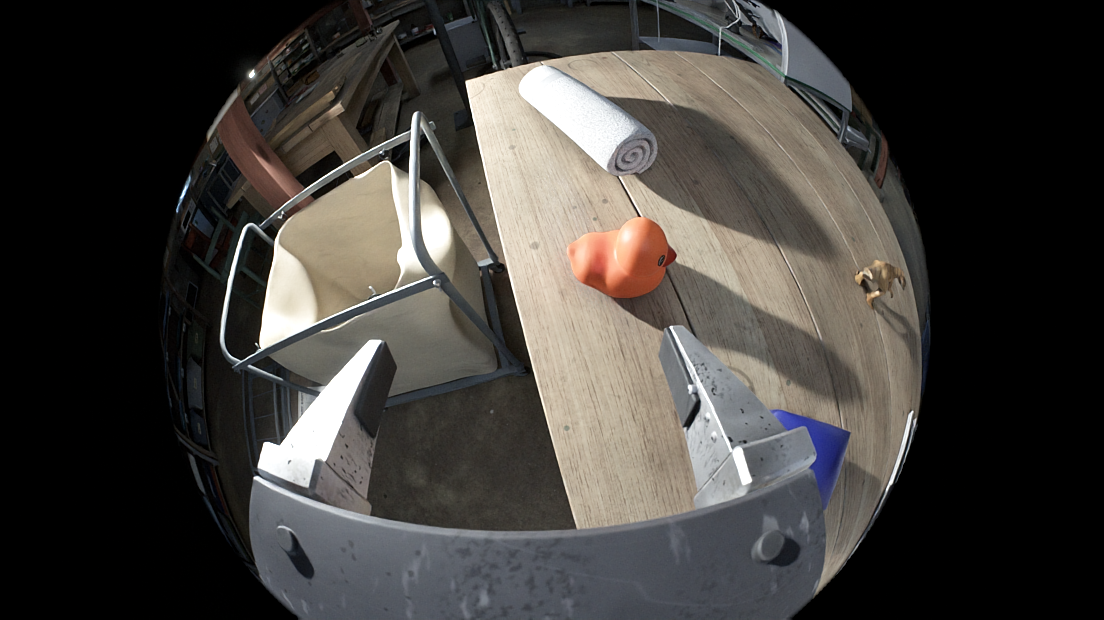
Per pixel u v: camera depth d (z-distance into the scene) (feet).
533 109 1.611
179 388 2.955
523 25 8.070
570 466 0.984
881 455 0.658
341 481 0.231
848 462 0.755
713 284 1.121
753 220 1.190
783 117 1.439
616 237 1.085
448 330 2.366
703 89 1.568
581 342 1.119
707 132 1.405
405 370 2.750
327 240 2.883
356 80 2.651
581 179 1.366
